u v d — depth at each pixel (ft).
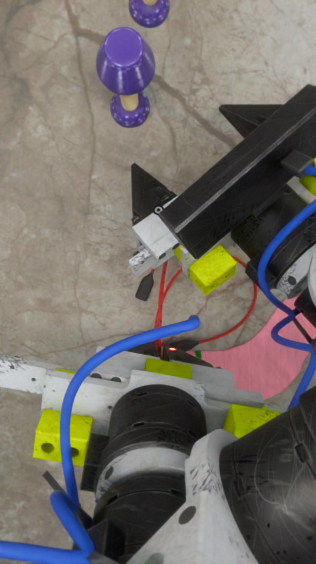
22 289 1.687
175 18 1.576
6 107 1.602
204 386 0.879
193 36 1.585
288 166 0.883
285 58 1.602
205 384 0.886
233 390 0.945
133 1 1.524
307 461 0.494
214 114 1.622
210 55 1.595
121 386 0.887
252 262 1.070
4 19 1.563
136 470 0.692
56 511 0.537
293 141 0.891
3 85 1.592
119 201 1.654
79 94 1.602
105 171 1.639
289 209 1.041
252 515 0.502
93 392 0.885
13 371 0.949
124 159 1.635
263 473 0.514
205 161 1.642
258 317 1.721
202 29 1.583
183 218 0.898
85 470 0.748
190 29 1.582
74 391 0.673
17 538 1.817
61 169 1.634
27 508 1.801
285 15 1.583
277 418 0.572
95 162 1.634
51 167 1.632
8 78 1.589
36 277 1.682
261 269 0.962
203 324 1.720
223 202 0.900
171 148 1.633
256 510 0.501
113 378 0.912
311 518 0.475
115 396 0.887
